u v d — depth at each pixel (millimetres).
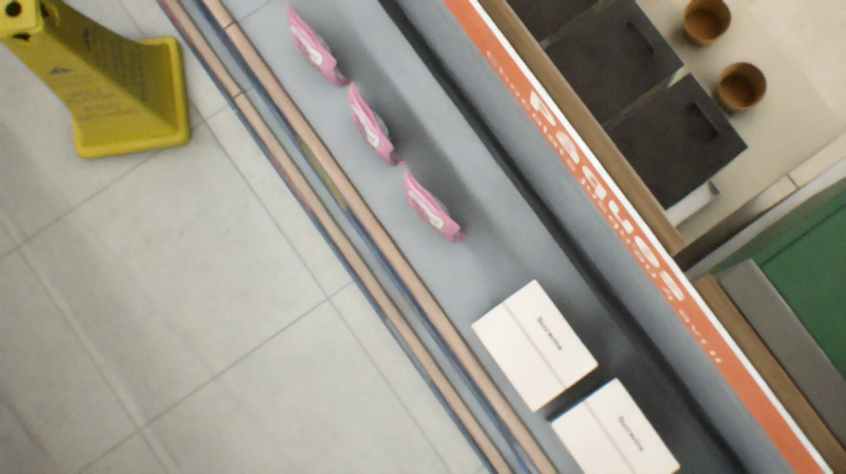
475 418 2660
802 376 1972
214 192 3718
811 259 2003
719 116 2217
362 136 2364
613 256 2062
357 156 2357
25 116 3758
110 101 3418
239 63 2469
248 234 3696
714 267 2700
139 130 3653
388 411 3608
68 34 3024
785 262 2003
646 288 1966
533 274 2319
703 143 2208
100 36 3255
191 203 3712
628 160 2203
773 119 2938
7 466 3583
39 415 3607
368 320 3652
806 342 1981
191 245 3691
